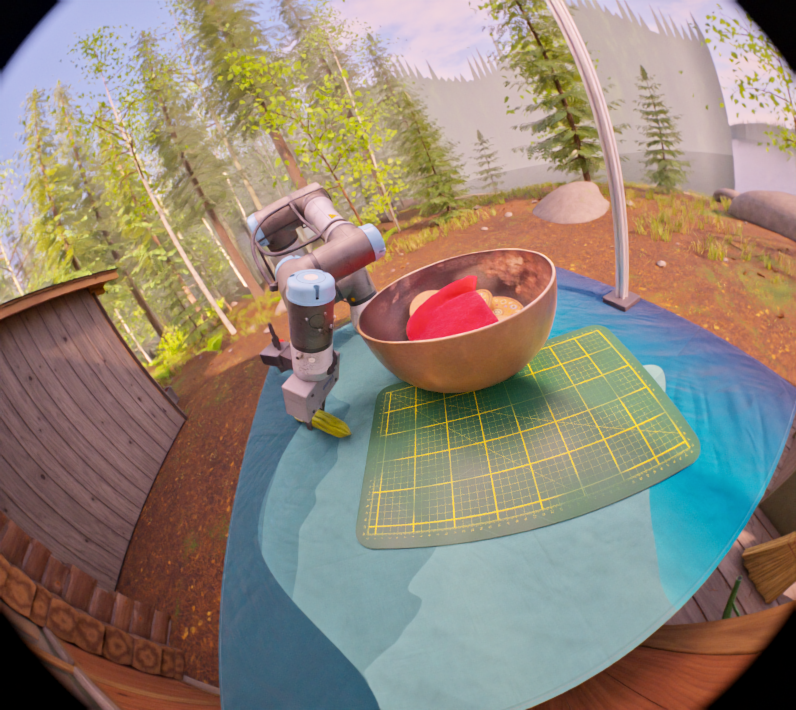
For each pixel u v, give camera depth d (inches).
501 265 19.59
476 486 11.29
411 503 11.83
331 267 15.15
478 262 20.90
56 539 21.56
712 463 5.79
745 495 3.62
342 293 26.99
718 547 3.27
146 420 85.90
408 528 10.76
